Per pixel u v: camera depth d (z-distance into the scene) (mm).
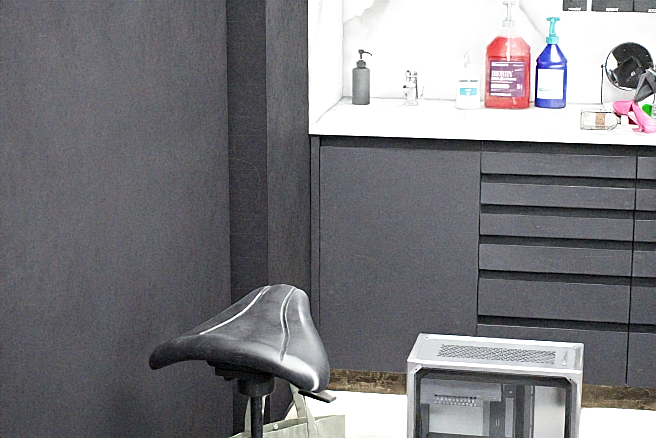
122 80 3279
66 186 2957
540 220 4799
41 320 2852
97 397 3201
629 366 4861
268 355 3119
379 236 4909
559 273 4862
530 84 5290
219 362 3215
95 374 3182
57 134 2895
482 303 4900
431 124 4863
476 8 5261
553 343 4135
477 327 4923
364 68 5224
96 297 3167
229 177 4279
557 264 4824
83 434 3121
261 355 3120
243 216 4299
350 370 5104
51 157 2868
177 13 3685
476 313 4912
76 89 2991
